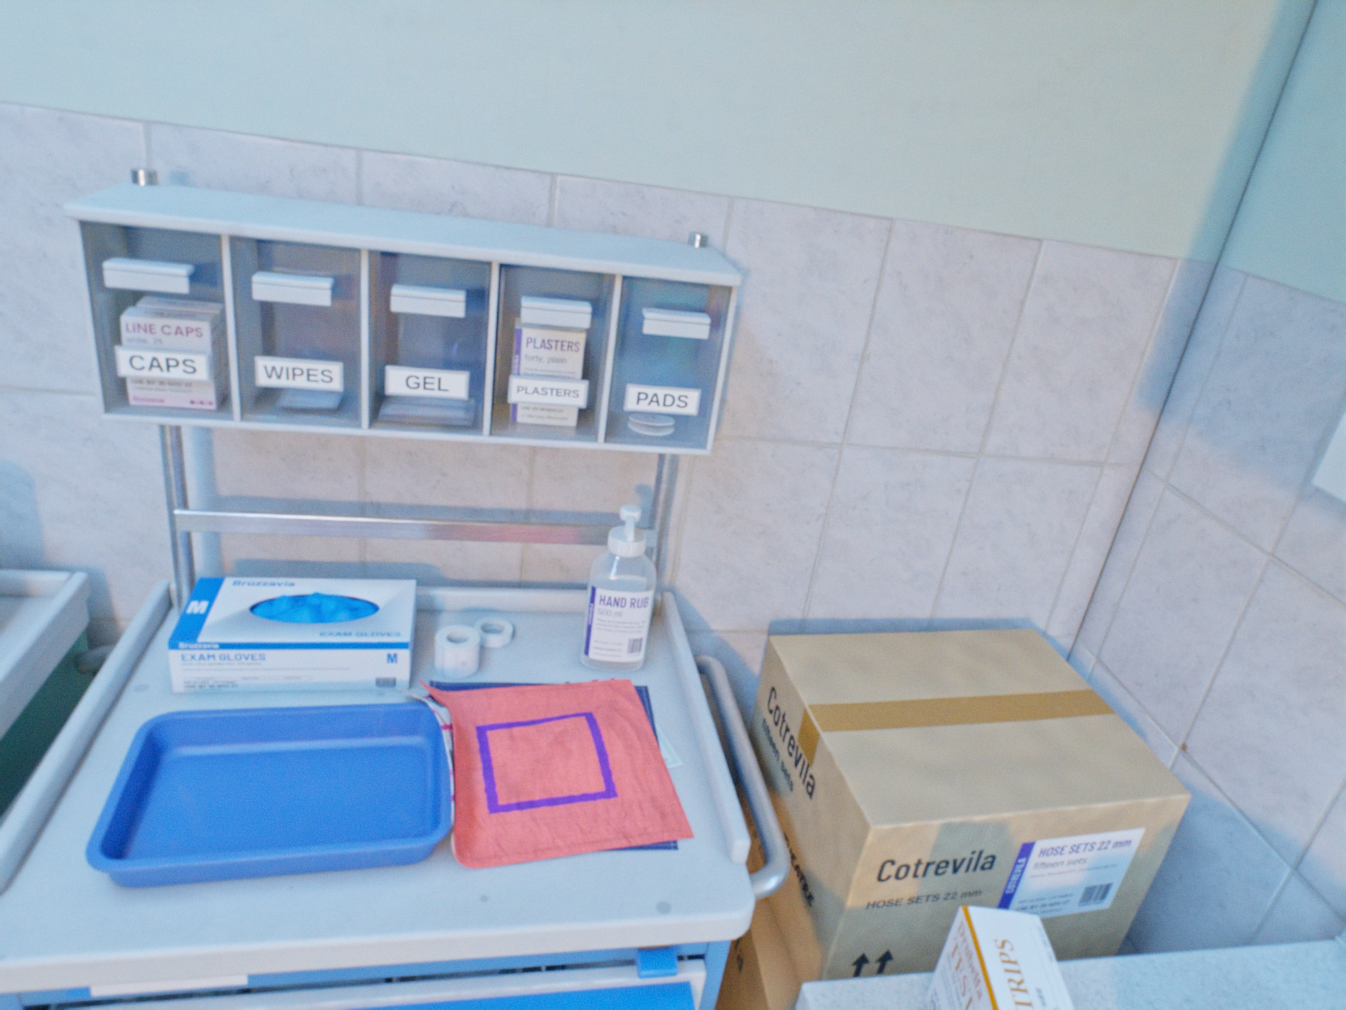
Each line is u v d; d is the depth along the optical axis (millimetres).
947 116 1047
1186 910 1186
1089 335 1207
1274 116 1117
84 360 989
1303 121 1076
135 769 796
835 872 998
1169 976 877
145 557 1100
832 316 1128
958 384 1203
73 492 1050
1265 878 1071
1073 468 1297
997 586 1366
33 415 1004
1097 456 1295
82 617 1048
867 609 1339
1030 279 1157
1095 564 1383
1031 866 1019
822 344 1142
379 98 932
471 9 912
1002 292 1156
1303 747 1031
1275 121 1115
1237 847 1113
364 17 898
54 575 1042
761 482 1212
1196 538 1207
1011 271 1146
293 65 905
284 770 862
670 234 1048
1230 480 1155
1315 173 1056
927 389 1197
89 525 1070
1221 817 1139
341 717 897
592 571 1225
